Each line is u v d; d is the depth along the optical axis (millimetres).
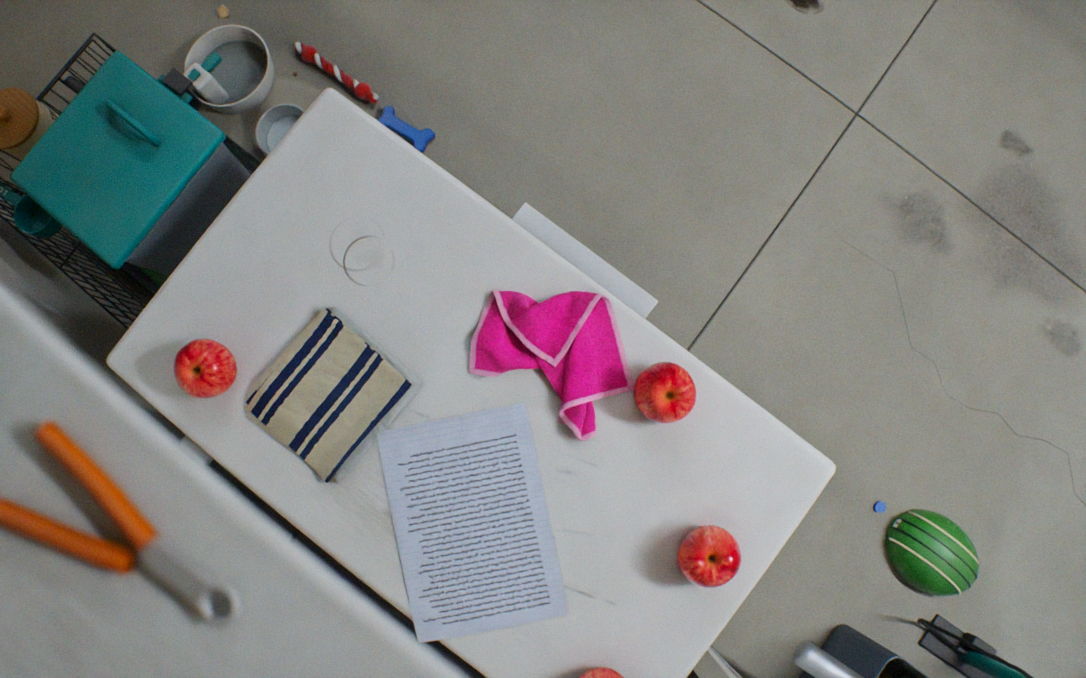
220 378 997
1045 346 1921
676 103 2004
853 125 1999
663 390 985
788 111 2003
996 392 1905
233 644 388
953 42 2035
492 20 2034
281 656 387
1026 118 2006
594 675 959
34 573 392
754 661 1816
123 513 384
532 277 1076
